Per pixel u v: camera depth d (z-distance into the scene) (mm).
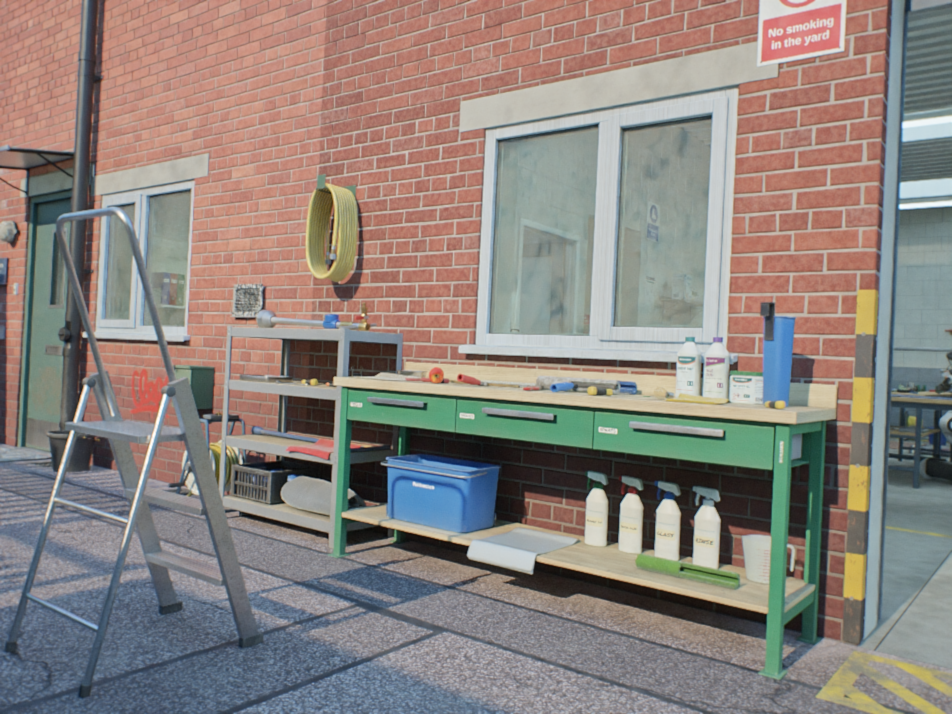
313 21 4488
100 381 2463
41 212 6571
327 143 4380
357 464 4152
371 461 3844
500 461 3604
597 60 3366
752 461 2447
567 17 3464
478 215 3725
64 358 5823
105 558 3322
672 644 2614
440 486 3282
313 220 4214
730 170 3019
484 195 3729
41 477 5193
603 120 3359
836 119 2779
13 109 6828
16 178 6744
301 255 4480
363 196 4193
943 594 3393
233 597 2361
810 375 2802
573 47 3440
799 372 2825
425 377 3734
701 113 3079
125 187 5656
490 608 2901
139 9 5629
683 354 2934
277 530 3993
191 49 5216
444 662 2364
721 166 3023
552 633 2664
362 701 2071
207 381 4901
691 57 3109
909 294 12398
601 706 2111
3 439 6720
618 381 3000
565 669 2355
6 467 5525
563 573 3380
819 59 2821
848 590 2699
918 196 11526
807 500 2793
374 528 4061
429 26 3958
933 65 6735
